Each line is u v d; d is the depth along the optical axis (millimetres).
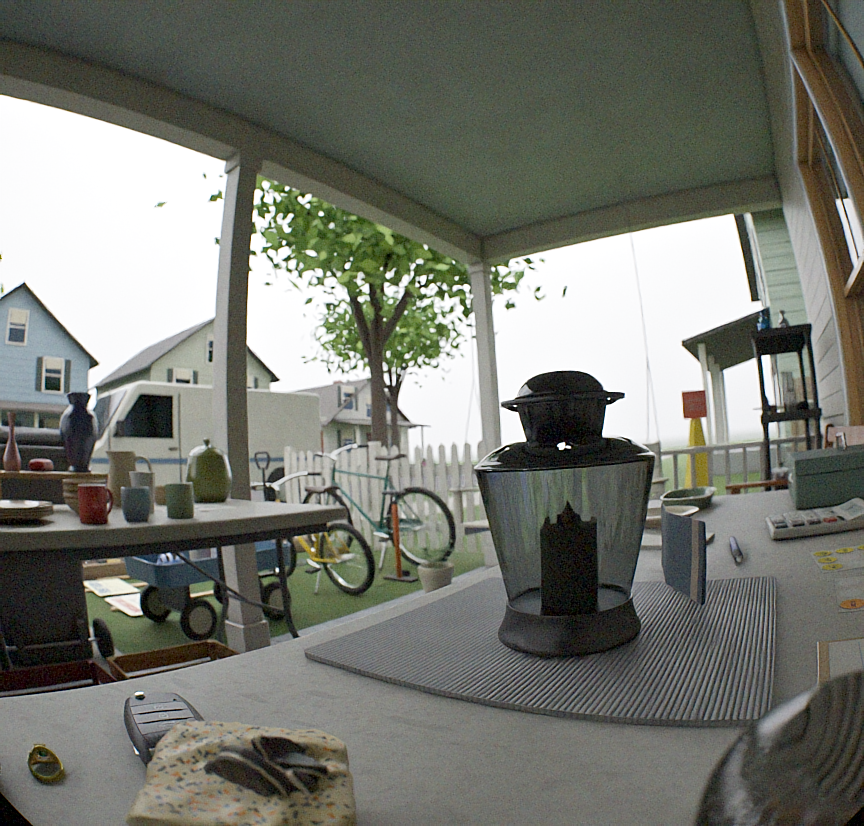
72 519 1151
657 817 140
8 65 1222
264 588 2687
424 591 3230
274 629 2550
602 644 327
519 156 2986
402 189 3369
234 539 1396
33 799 113
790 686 215
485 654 354
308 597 3262
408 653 364
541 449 348
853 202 1094
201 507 1686
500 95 2362
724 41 1729
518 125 2643
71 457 1447
